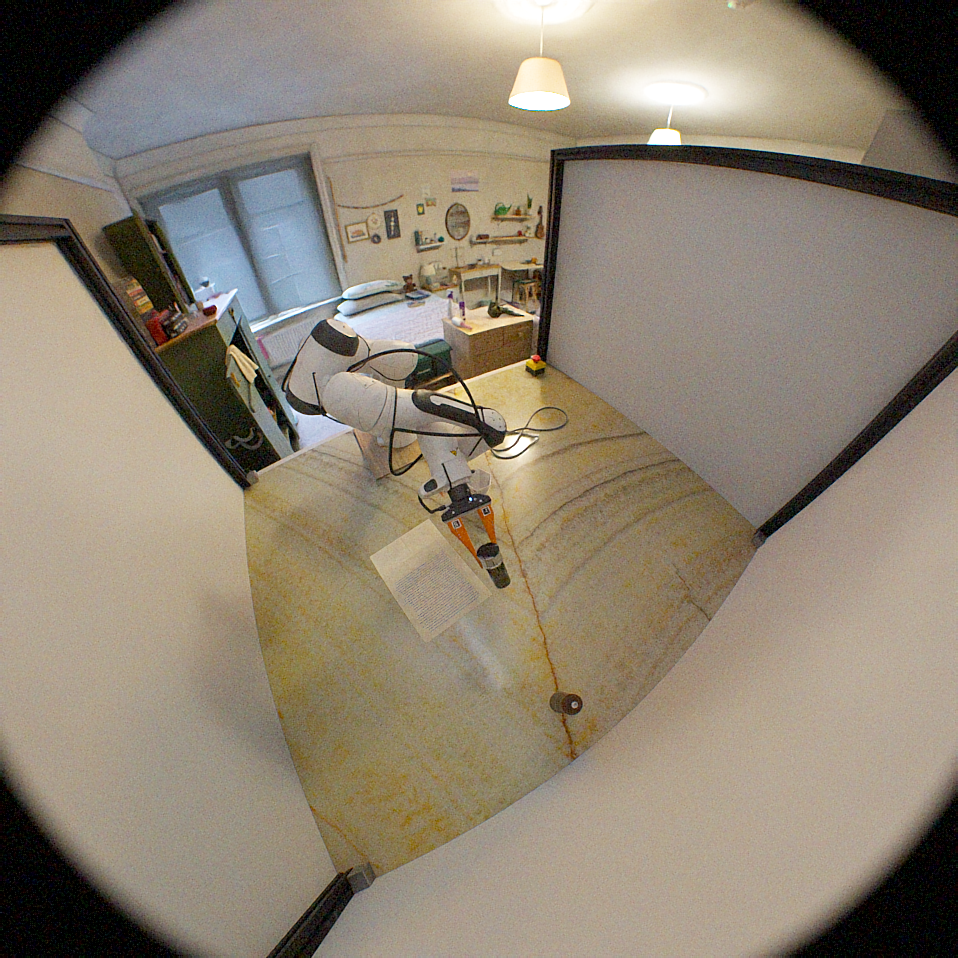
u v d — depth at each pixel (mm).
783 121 998
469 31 762
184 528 522
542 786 420
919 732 68
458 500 663
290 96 1094
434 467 655
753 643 355
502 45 884
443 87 1391
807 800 96
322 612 683
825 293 383
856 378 395
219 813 220
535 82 786
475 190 2925
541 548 805
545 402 1226
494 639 651
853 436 441
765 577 525
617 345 1034
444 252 3390
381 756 468
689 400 870
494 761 468
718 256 556
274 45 612
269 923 151
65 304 266
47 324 230
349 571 763
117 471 357
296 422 2564
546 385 1310
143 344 477
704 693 354
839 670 163
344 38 695
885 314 297
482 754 479
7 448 159
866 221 252
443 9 602
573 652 620
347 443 1096
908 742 70
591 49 854
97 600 235
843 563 277
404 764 460
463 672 600
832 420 479
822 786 96
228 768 289
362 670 594
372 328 2560
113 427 369
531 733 505
